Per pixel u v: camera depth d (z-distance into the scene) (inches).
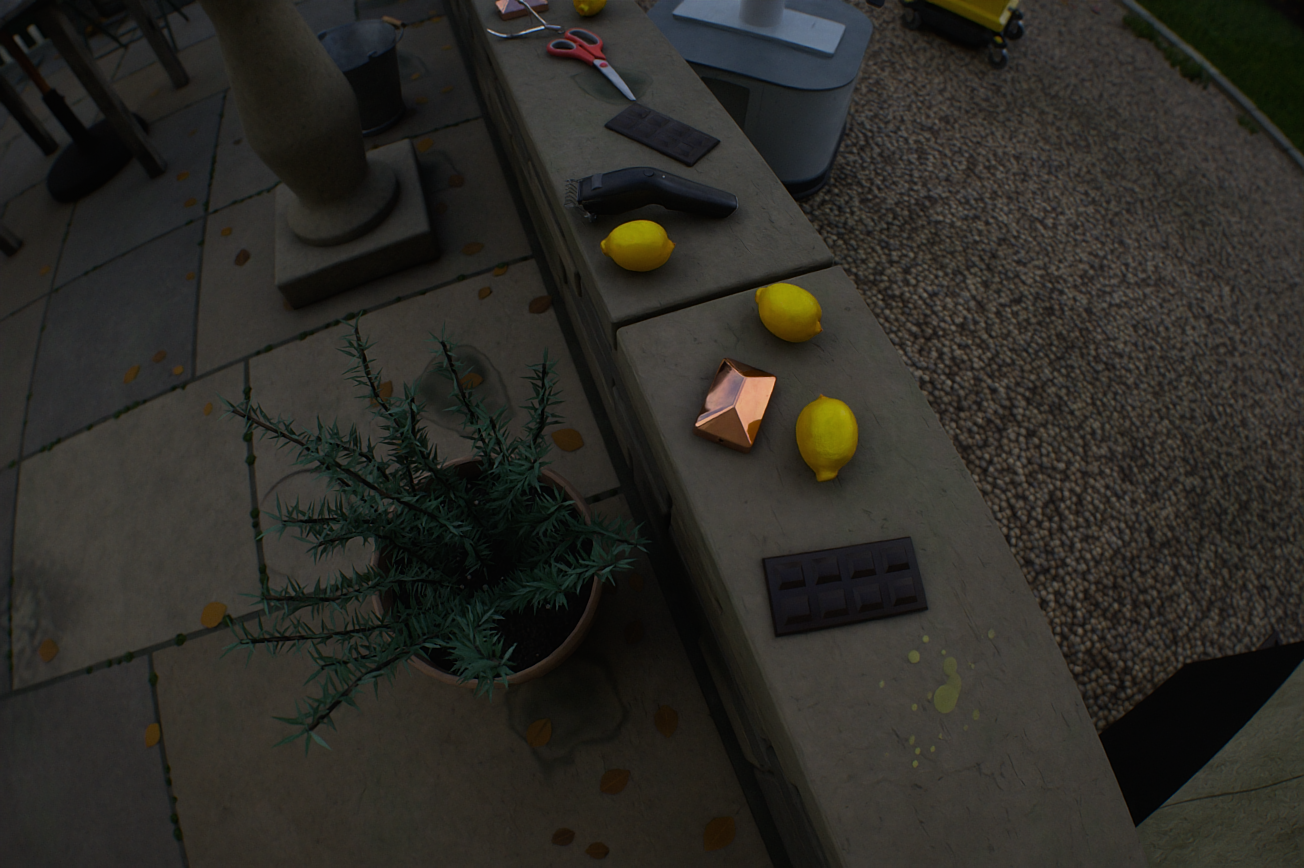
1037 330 44.72
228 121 62.81
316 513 41.56
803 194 48.91
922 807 15.35
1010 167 53.57
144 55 74.28
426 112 61.18
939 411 41.32
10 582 37.64
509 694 36.76
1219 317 46.66
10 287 52.35
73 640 36.27
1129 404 41.99
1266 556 36.34
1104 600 35.40
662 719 36.26
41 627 36.43
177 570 39.25
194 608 38.12
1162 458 39.98
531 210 49.98
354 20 72.45
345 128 40.41
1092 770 15.48
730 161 26.10
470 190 55.32
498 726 35.89
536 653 29.56
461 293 49.90
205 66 70.02
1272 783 15.56
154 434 44.07
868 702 16.72
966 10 58.85
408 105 61.93
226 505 41.59
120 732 33.76
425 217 48.77
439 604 25.43
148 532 40.40
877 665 17.18
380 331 48.29
